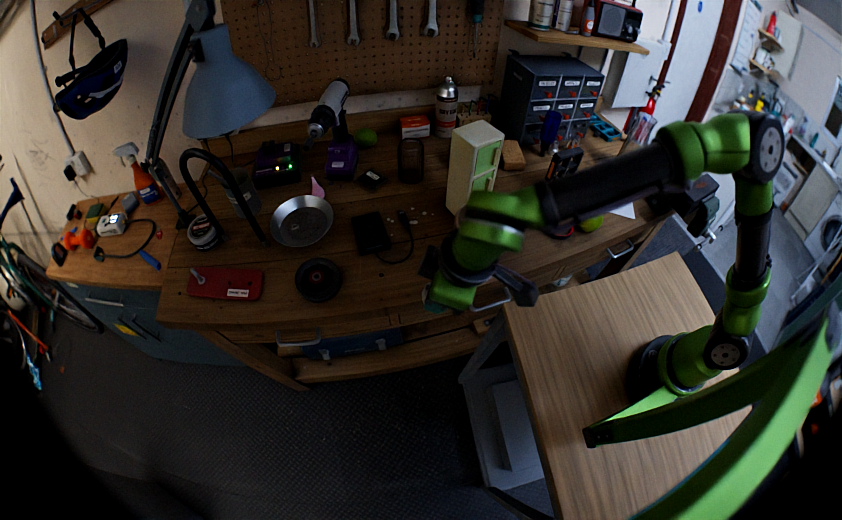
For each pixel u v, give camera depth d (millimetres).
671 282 543
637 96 1071
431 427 879
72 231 439
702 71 1410
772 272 1242
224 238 533
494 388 841
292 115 805
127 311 505
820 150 1289
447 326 1058
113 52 421
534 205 243
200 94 246
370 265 543
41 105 316
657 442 251
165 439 467
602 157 869
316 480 609
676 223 1783
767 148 159
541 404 369
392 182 733
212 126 256
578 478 240
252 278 476
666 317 471
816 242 1133
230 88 262
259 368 661
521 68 792
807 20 1077
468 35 787
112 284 398
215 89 252
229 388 849
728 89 1474
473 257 279
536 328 490
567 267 708
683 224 1781
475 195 265
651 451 240
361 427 852
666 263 589
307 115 821
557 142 843
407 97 886
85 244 409
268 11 586
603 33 773
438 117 861
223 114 260
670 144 207
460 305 313
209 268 471
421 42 764
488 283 526
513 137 902
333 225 614
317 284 478
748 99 1752
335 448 754
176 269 454
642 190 220
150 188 611
